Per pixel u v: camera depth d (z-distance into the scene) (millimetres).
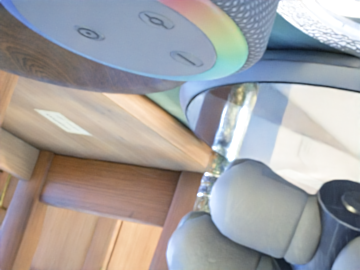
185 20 262
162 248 894
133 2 261
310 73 557
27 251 1014
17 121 945
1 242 1023
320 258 141
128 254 2219
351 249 136
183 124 822
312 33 534
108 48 306
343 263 136
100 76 556
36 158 1044
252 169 144
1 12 568
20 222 1018
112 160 983
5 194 2389
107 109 791
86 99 781
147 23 272
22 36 573
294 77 564
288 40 573
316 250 141
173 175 930
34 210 1020
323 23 518
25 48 575
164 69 308
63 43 315
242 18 262
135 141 868
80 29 295
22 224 1015
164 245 894
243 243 145
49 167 1035
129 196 951
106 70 552
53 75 573
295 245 141
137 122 801
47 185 1025
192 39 274
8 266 1001
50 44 570
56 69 572
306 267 144
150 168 952
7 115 933
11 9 300
